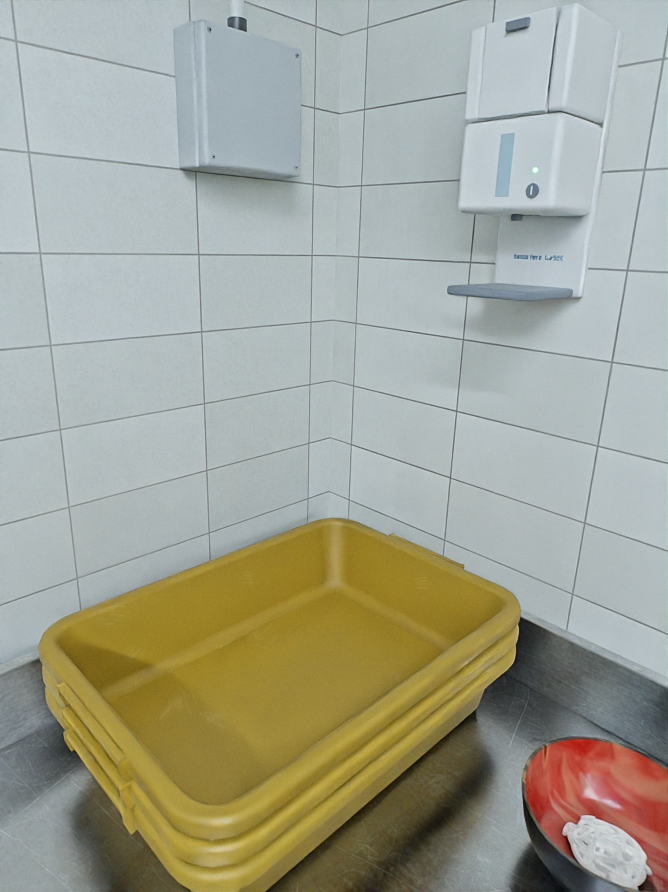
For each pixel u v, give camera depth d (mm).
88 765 573
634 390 688
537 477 796
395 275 896
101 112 681
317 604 916
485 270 791
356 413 1009
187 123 726
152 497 845
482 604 790
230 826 460
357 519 1057
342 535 955
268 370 934
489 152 644
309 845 587
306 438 1026
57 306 698
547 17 576
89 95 668
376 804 662
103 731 538
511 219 673
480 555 886
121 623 731
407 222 862
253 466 959
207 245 811
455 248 816
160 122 729
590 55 592
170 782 489
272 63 746
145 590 754
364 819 644
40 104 638
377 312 934
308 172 897
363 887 576
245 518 974
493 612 776
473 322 818
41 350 697
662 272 645
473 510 879
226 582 831
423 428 915
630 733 749
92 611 709
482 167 653
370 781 577
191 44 692
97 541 803
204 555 934
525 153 617
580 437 744
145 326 778
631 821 630
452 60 766
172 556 893
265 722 689
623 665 739
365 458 1014
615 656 754
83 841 612
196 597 800
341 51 886
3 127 620
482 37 626
